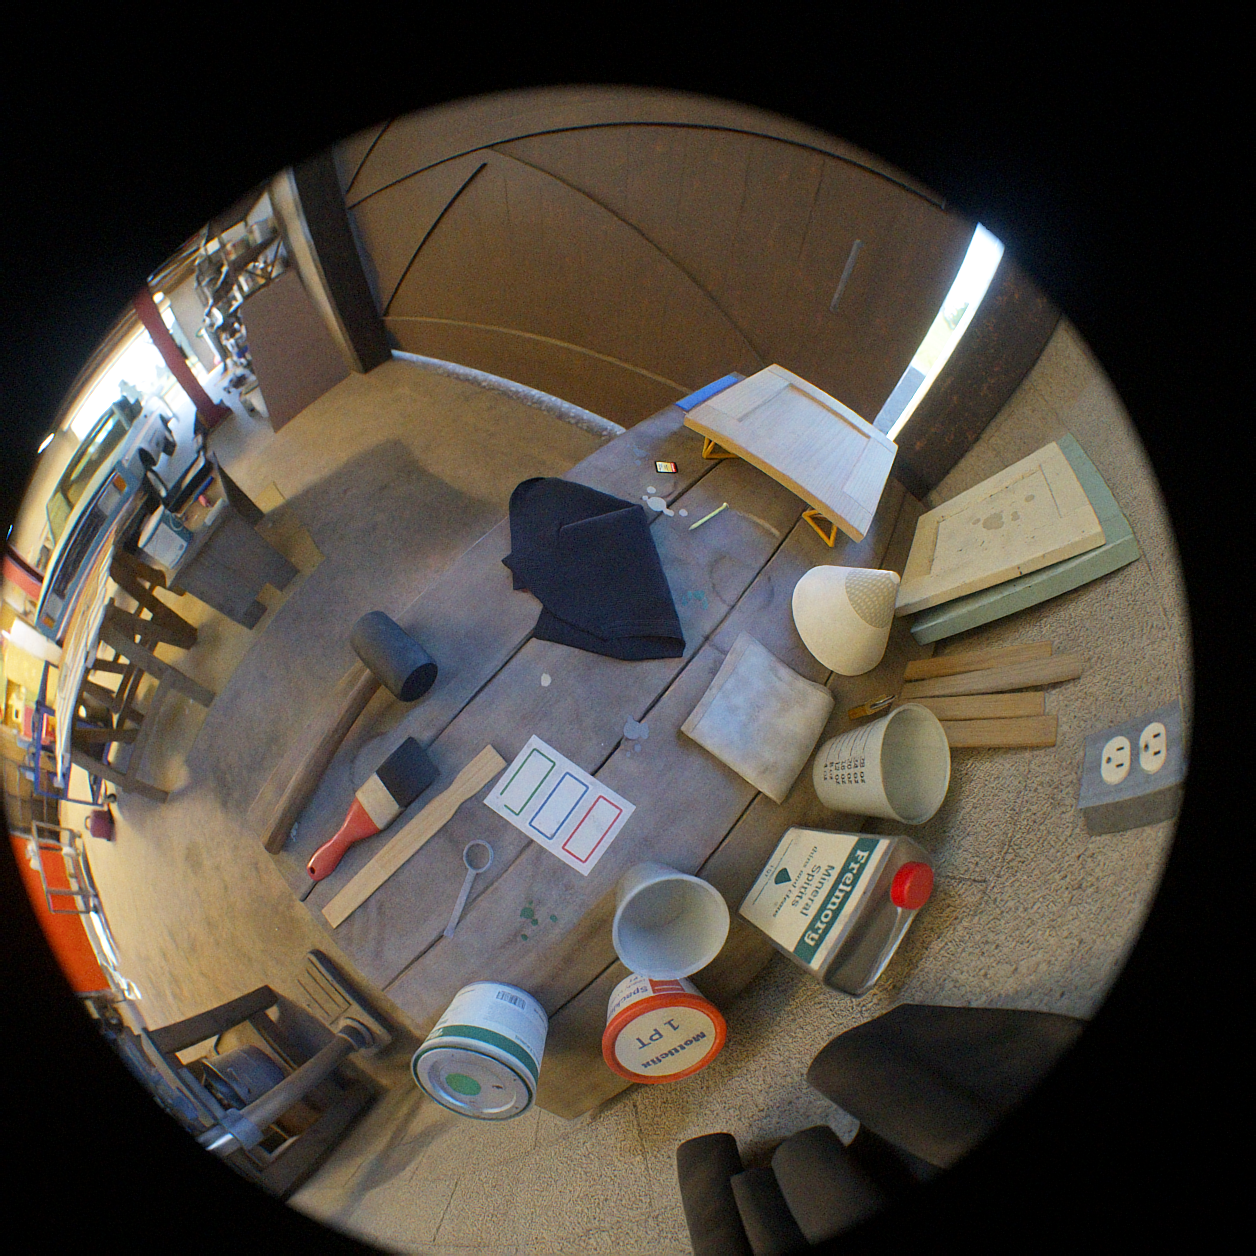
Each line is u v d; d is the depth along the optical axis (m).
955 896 0.176
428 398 1.619
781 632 0.408
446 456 1.459
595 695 0.386
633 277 0.739
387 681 0.337
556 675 0.391
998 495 0.269
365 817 0.332
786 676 0.387
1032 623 0.221
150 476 1.222
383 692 0.384
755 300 0.610
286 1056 0.561
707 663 0.396
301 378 1.518
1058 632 0.169
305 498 1.429
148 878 0.833
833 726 0.379
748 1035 0.253
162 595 1.315
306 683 1.167
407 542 1.324
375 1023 0.789
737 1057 0.232
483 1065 0.182
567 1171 0.160
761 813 0.354
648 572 0.411
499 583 0.419
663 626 0.394
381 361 1.799
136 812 0.934
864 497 0.391
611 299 0.871
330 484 1.445
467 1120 0.361
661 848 0.346
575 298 0.932
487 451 1.461
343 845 0.325
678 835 0.349
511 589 0.417
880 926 0.172
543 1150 0.215
